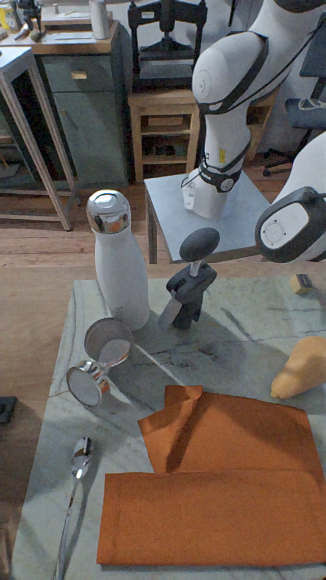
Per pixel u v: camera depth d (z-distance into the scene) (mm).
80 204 1853
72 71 1317
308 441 315
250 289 457
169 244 662
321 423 328
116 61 1422
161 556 254
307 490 286
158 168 2179
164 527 269
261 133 1873
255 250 679
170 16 1375
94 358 358
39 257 1577
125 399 350
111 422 333
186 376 367
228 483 289
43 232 1716
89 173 1835
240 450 310
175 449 312
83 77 1327
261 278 471
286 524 269
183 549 257
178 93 1562
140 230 1706
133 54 1526
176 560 252
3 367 381
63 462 308
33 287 471
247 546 258
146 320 398
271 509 277
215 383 360
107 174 1844
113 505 282
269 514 274
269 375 365
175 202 769
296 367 332
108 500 284
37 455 313
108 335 384
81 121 1530
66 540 262
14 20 1388
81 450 313
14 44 1227
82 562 259
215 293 453
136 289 297
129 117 2052
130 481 290
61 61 1291
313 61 1673
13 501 289
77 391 334
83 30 1390
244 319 420
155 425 326
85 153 1704
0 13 1403
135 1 1514
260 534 265
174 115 1777
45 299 454
